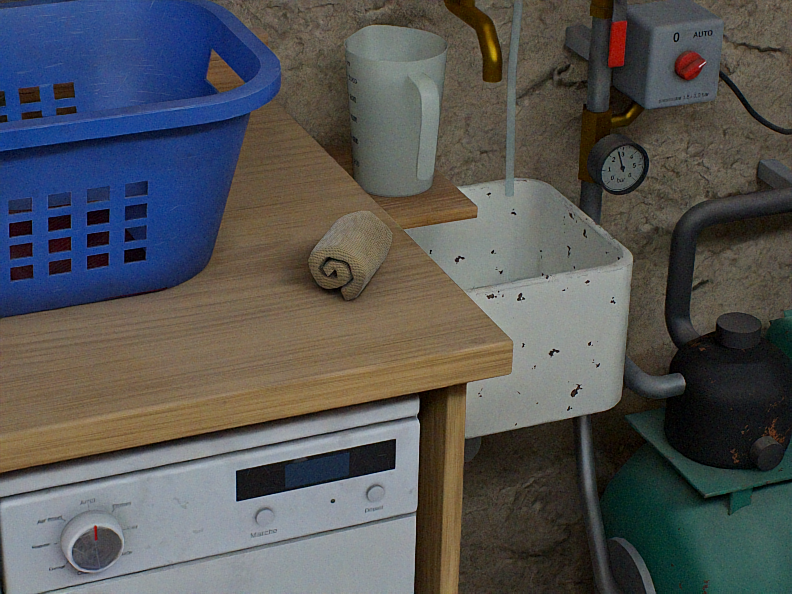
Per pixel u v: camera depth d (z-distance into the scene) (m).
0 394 1.609
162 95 1.917
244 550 1.732
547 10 2.372
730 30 2.474
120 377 1.638
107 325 1.720
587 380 2.253
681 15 2.316
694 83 2.330
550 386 2.235
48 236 1.691
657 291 2.623
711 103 2.515
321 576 1.777
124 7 1.904
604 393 2.271
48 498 1.623
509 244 2.447
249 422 1.637
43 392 1.613
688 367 2.365
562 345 2.216
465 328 1.727
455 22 2.322
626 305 2.238
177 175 1.704
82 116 1.622
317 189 1.991
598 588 2.466
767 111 2.560
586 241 2.315
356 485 1.743
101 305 1.754
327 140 2.323
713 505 2.386
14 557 1.635
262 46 1.781
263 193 1.980
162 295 1.773
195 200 1.734
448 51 2.335
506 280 2.469
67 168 1.656
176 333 1.709
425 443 1.826
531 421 2.246
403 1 2.284
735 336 2.345
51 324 1.720
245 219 1.923
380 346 1.695
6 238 1.675
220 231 1.897
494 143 2.413
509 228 2.436
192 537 1.697
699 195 2.573
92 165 1.664
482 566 2.710
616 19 2.270
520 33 2.366
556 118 2.438
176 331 1.712
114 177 1.680
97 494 1.640
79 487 1.633
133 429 1.595
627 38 2.334
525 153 2.439
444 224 2.396
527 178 2.415
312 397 1.651
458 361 1.695
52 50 1.889
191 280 1.802
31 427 1.563
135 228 1.890
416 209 2.169
